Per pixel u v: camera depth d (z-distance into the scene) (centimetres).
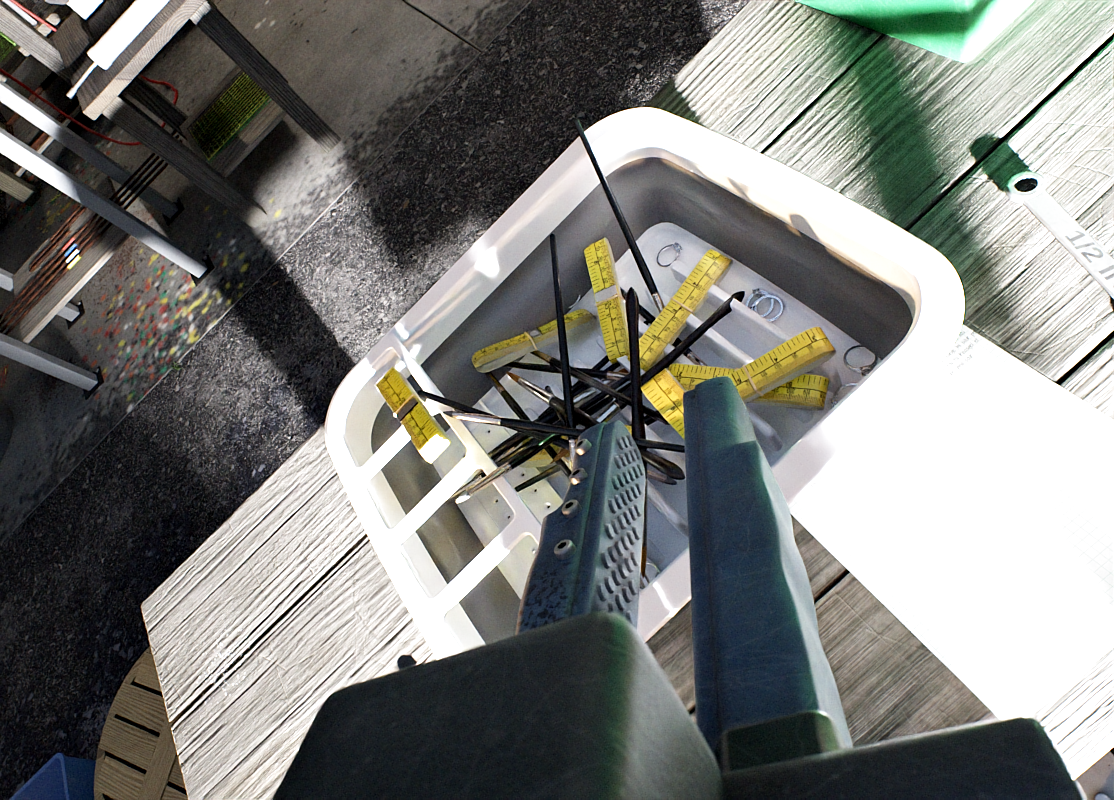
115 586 209.4
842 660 41.9
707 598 9.8
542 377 58.9
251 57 216.3
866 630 41.9
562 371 47.8
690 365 47.6
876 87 56.2
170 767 131.8
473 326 57.1
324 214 234.7
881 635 41.5
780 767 6.0
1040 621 38.3
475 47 233.3
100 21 223.3
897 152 53.1
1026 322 44.4
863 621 42.2
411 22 256.8
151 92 259.4
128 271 282.7
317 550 64.4
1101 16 49.9
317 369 205.5
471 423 60.5
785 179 43.3
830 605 43.3
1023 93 50.4
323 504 66.3
